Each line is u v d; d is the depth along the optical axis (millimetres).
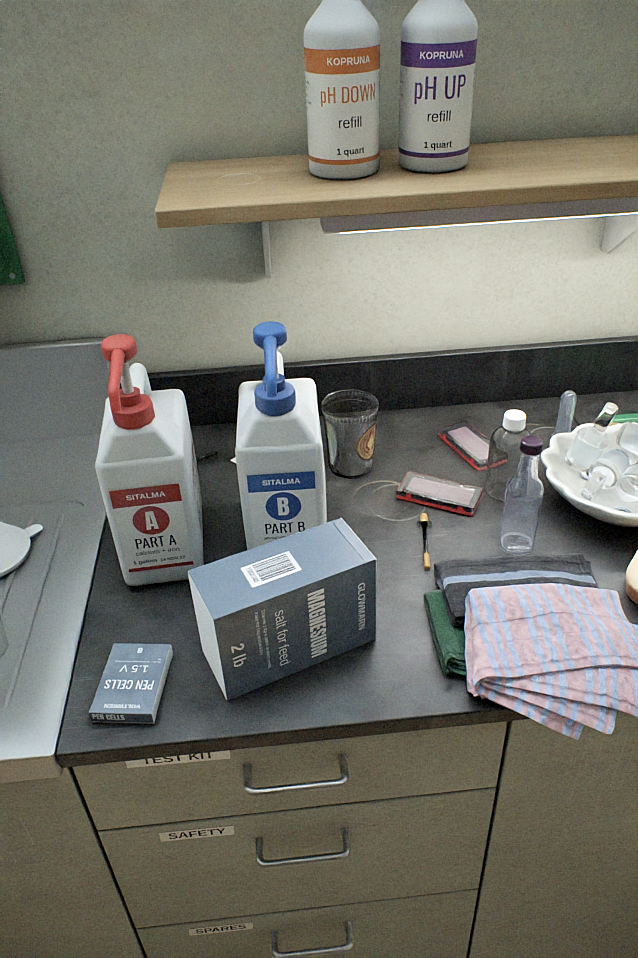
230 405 1302
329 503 1126
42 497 1164
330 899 1077
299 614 820
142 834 934
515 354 1297
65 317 1204
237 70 1024
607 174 945
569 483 1113
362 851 1008
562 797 976
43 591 1004
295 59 1023
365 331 1268
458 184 934
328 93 908
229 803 912
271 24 997
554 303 1271
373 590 857
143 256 1159
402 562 1016
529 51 1045
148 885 1007
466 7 893
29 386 1243
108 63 1005
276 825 951
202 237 1151
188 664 887
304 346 1273
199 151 1079
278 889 1046
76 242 1138
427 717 818
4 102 1020
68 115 1037
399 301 1242
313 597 816
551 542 1037
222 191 947
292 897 1063
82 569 1028
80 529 1098
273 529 959
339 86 900
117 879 990
